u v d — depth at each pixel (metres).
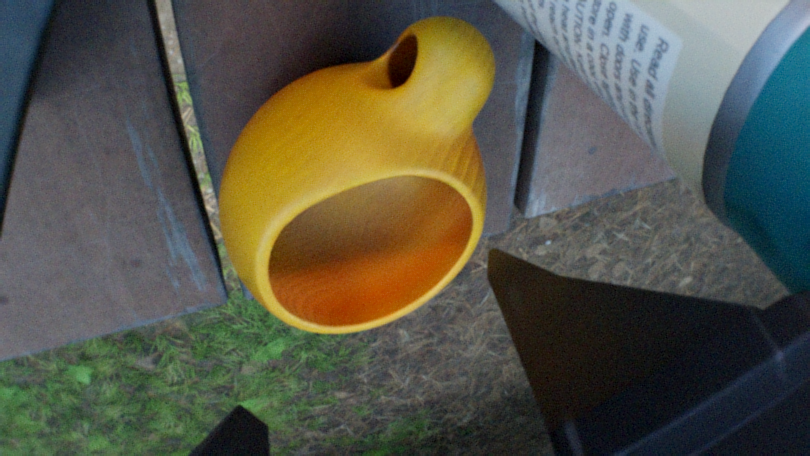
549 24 0.147
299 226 0.246
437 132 0.182
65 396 1.416
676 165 0.121
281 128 0.180
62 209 0.222
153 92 0.205
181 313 0.286
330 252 0.251
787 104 0.085
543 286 0.087
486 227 0.319
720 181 0.105
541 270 0.094
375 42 0.224
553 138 0.290
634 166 0.327
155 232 0.248
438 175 0.182
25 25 0.074
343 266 0.250
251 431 0.142
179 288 0.274
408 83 0.176
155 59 0.197
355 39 0.220
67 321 0.263
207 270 0.273
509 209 0.315
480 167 0.201
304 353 1.617
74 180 0.216
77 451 1.598
